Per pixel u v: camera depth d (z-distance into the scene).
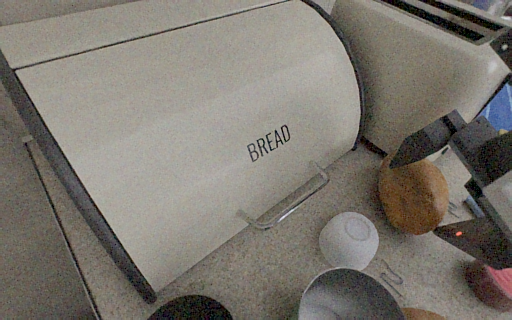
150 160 0.231
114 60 0.248
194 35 0.291
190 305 0.233
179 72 0.260
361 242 0.291
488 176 0.216
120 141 0.221
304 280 0.305
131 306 0.274
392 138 0.405
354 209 0.371
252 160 0.286
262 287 0.296
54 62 0.235
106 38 0.262
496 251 0.232
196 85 0.262
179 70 0.261
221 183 0.271
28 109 0.201
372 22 0.359
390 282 0.311
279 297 0.291
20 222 0.489
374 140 0.431
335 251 0.301
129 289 0.284
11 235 0.493
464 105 0.330
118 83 0.237
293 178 0.346
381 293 0.204
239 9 0.335
